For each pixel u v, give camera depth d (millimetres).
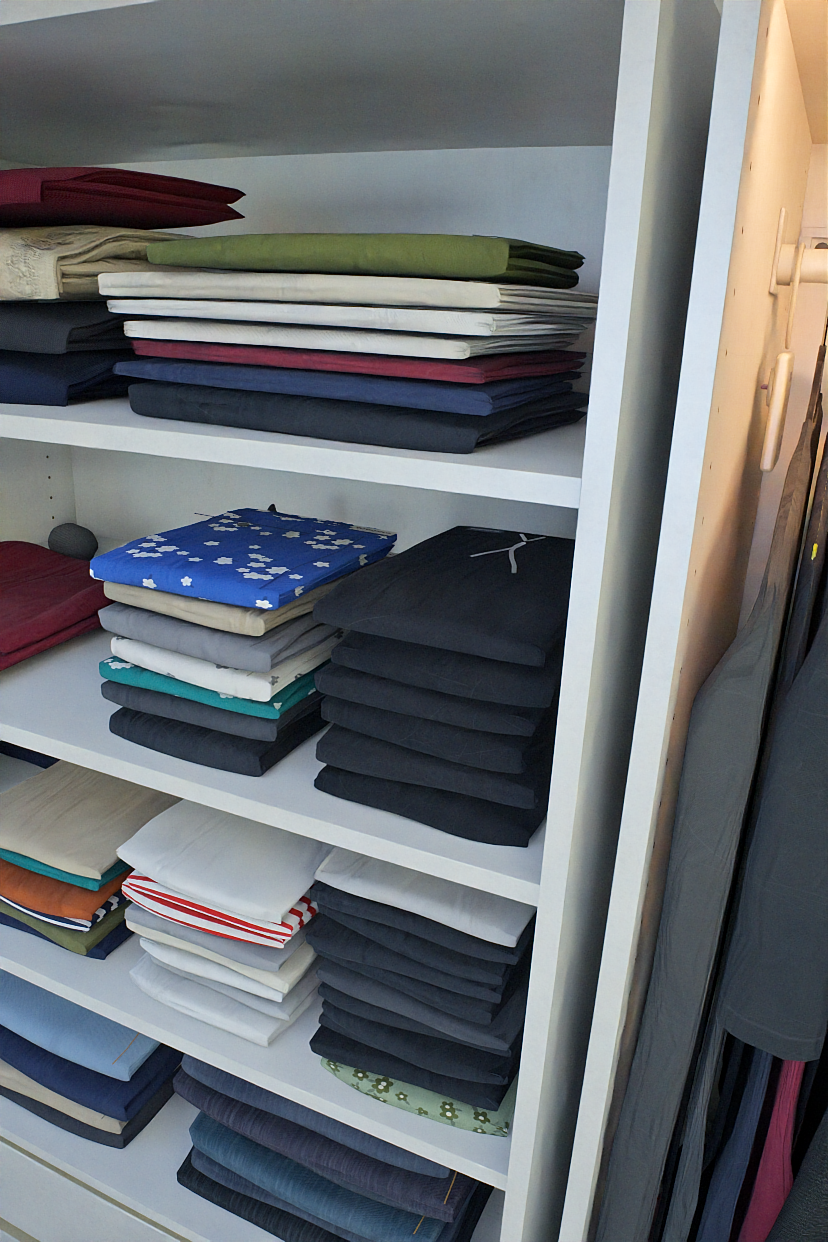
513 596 677
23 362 773
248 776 739
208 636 704
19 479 1333
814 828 530
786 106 587
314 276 587
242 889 796
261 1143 879
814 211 899
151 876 826
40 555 1220
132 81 744
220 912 804
